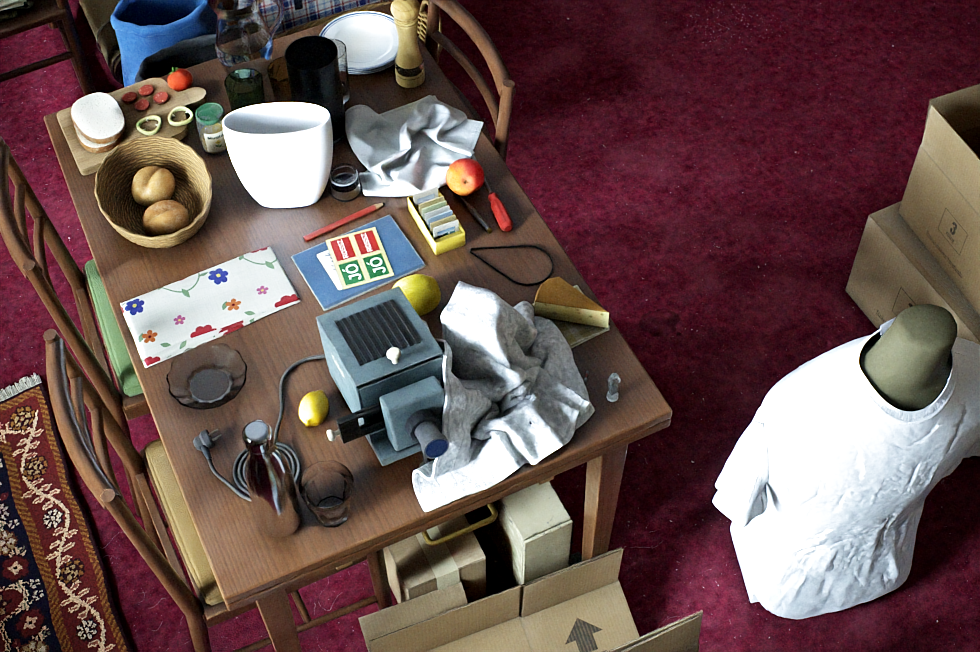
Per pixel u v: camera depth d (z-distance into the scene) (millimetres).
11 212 2362
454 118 2614
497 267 2403
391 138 2600
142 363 2281
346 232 2460
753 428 2333
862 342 2286
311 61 2550
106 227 2478
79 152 2579
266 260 2399
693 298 3324
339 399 2230
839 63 3866
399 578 2633
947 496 2958
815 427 2261
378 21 2795
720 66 3859
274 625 2248
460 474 2132
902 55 3889
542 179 3584
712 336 3250
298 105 2390
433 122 2624
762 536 2626
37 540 2915
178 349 2294
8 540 2914
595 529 2546
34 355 3243
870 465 2298
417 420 2022
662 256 3411
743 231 3460
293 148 2360
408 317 2142
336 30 2780
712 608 2803
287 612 2233
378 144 2573
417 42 2641
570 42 3930
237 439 2183
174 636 2778
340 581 2857
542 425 2126
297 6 3616
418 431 2022
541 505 2636
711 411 3114
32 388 3168
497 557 2888
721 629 2772
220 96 2696
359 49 2752
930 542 2886
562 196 3544
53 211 3542
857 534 2535
